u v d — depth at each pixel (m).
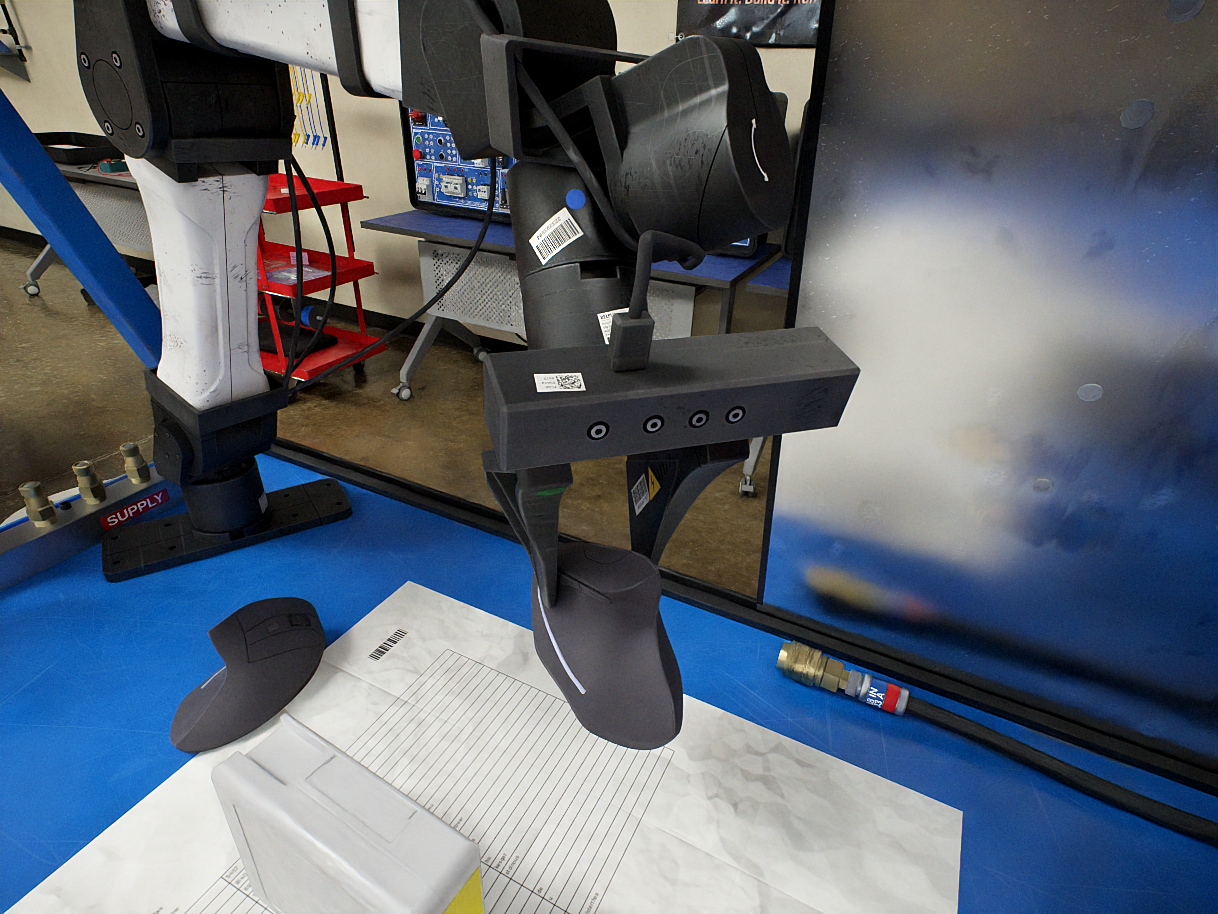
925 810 0.426
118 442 2.650
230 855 0.391
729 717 0.480
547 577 0.331
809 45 2.315
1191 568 0.360
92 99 0.402
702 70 0.240
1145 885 0.395
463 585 0.592
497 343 3.484
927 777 0.446
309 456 0.762
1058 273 0.297
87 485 0.618
